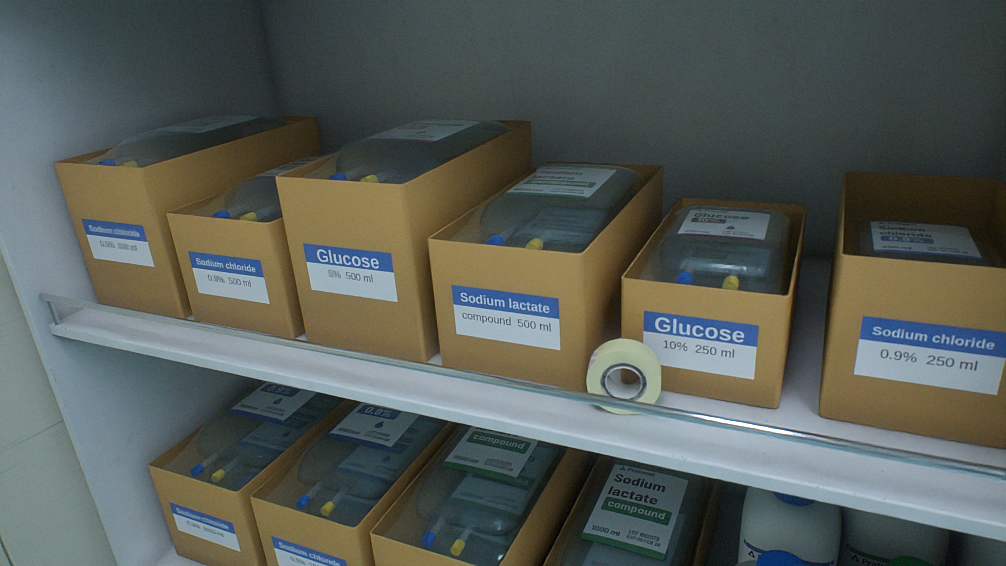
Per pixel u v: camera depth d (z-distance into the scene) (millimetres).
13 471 792
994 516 410
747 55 738
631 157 833
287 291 659
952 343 449
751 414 518
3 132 686
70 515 861
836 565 679
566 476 843
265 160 816
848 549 685
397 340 617
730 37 738
